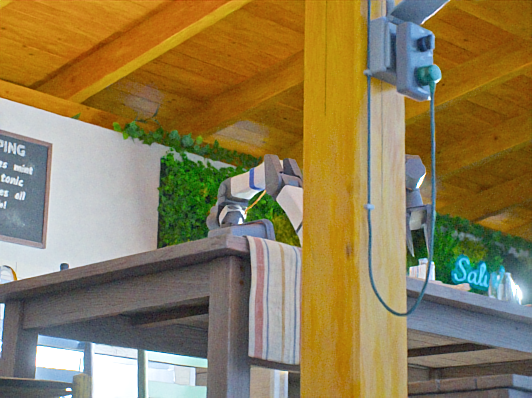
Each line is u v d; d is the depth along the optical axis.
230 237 2.609
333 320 2.252
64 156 6.067
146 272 2.854
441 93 6.766
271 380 5.613
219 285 2.664
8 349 3.168
